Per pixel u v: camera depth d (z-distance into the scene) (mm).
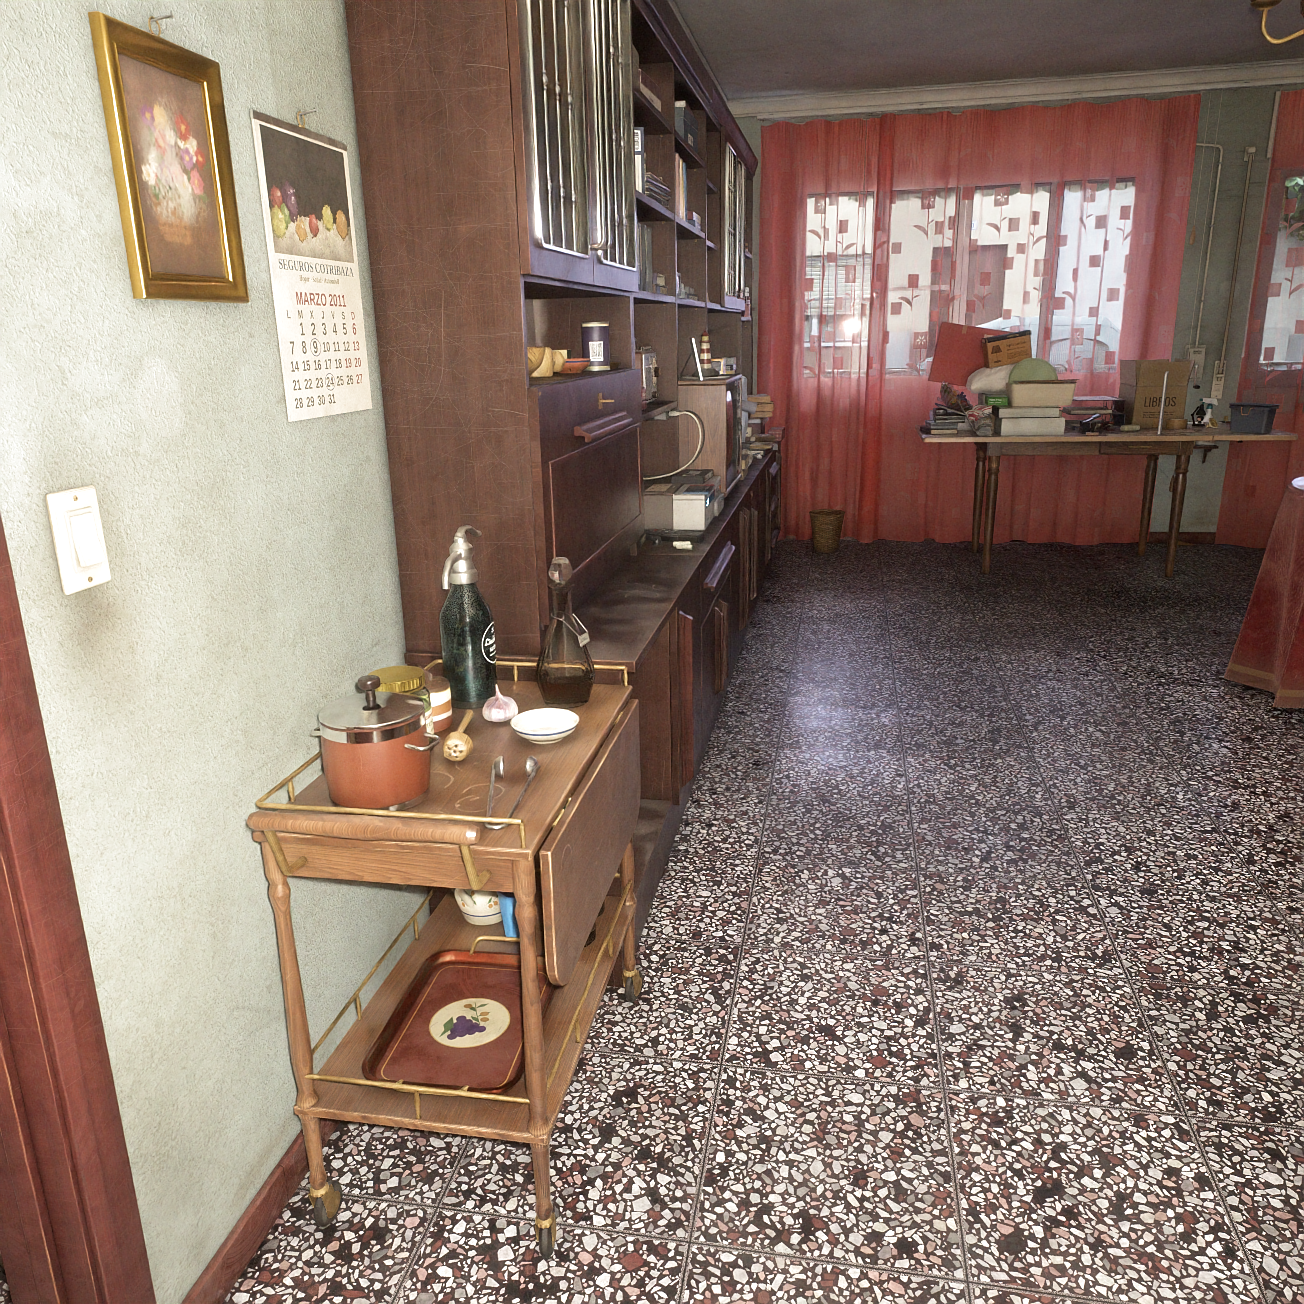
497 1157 1743
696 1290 1495
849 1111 1827
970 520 6473
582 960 1873
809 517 6625
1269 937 2314
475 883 1315
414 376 1892
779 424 6469
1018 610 4999
